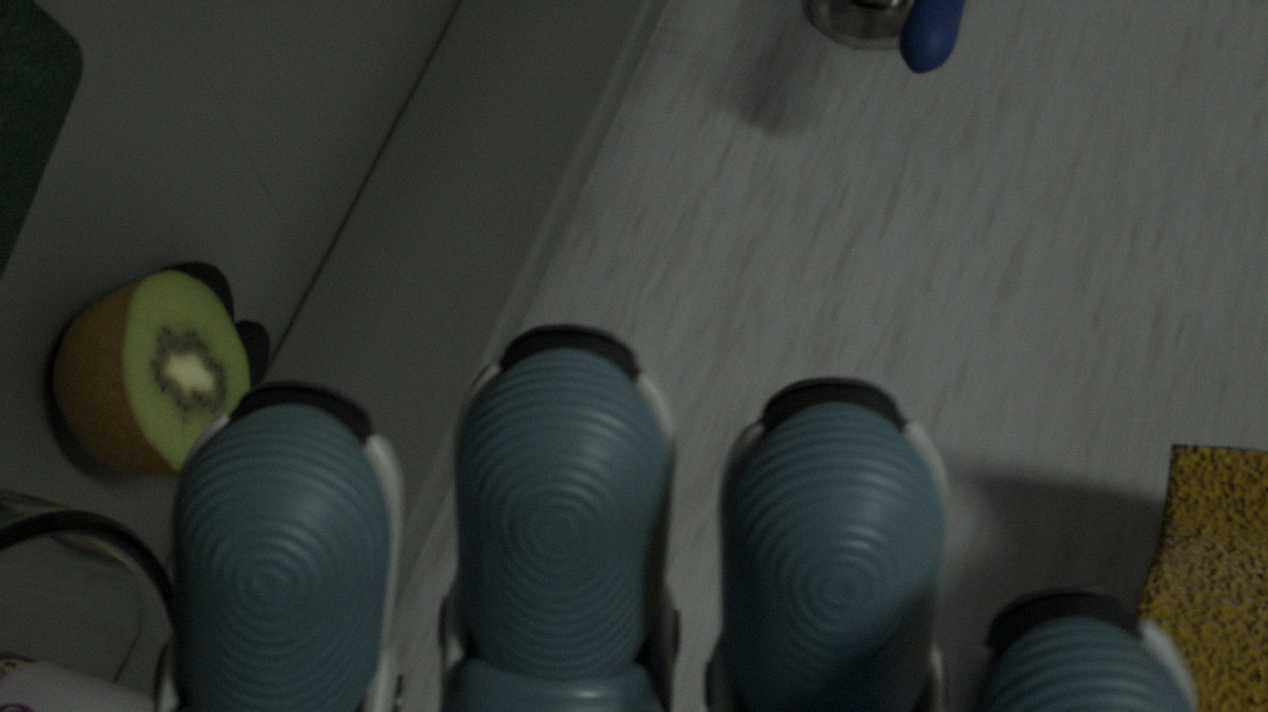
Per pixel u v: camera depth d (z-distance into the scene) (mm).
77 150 440
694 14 647
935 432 539
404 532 513
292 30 525
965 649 500
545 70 602
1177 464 450
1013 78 609
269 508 100
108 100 447
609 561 106
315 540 100
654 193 605
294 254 555
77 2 427
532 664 112
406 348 548
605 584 107
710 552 528
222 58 492
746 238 589
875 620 99
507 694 113
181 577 104
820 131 608
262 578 100
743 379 559
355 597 104
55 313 445
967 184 587
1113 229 569
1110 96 598
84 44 433
